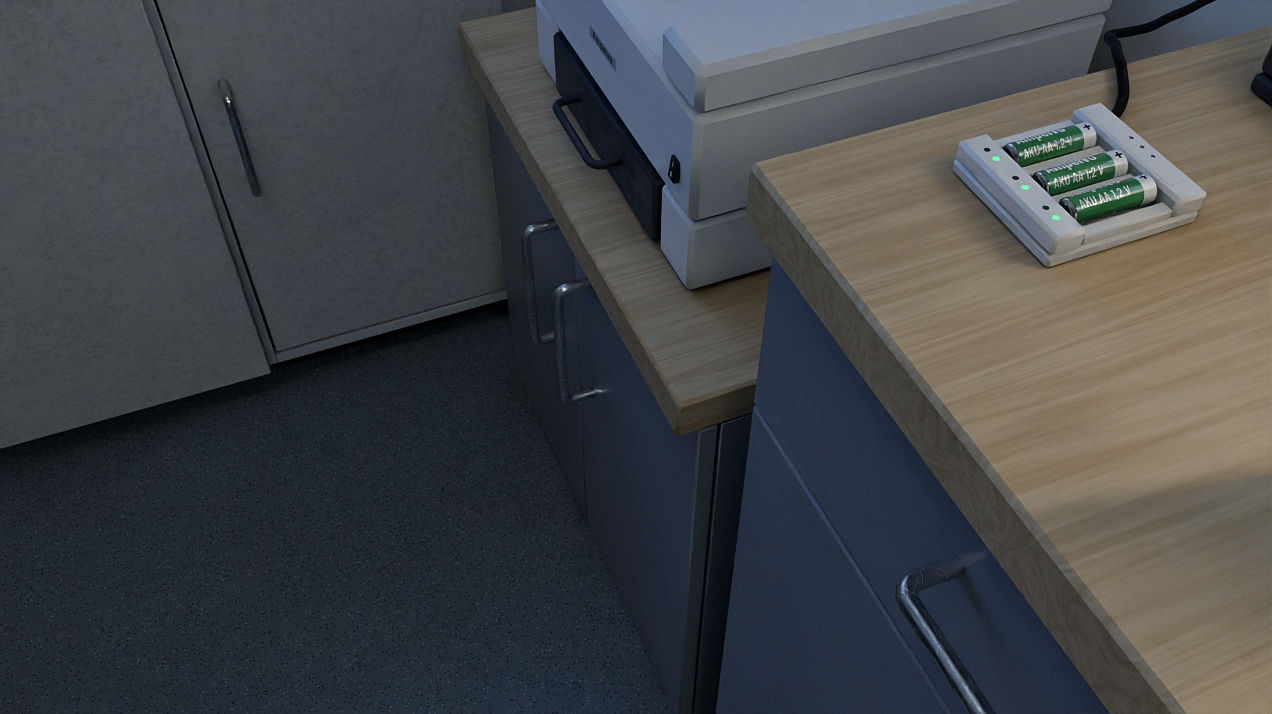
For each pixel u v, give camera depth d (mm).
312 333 1638
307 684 1380
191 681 1383
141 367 1535
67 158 1290
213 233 1432
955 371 511
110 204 1350
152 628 1431
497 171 1351
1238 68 670
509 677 1386
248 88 1338
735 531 1031
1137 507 462
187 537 1521
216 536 1522
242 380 1620
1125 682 427
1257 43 688
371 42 1357
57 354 1469
